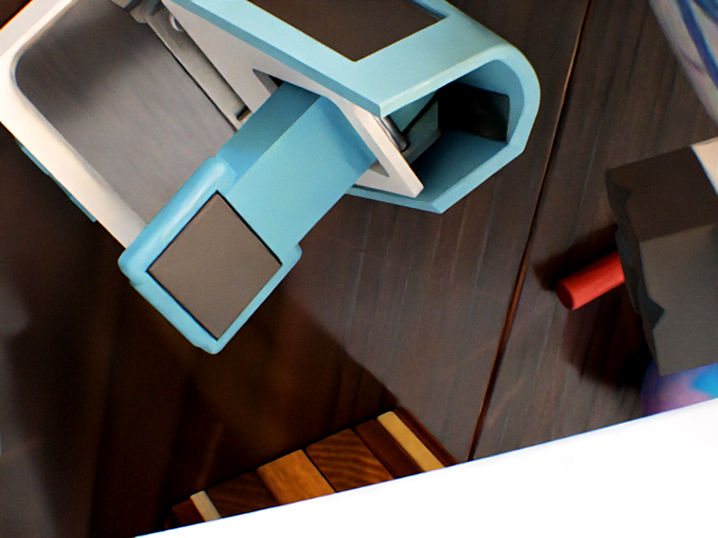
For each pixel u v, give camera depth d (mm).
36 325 225
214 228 161
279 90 170
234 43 172
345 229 251
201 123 206
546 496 75
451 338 281
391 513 79
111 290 230
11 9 195
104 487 250
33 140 195
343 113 160
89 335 232
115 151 201
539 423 311
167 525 258
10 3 194
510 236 276
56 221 217
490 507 76
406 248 262
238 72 184
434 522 76
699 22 132
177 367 246
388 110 146
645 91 277
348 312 262
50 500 244
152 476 255
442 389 287
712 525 69
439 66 148
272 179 164
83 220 220
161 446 253
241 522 82
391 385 278
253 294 168
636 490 73
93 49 190
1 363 224
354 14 160
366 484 258
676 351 117
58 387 233
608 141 278
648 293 113
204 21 174
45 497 243
